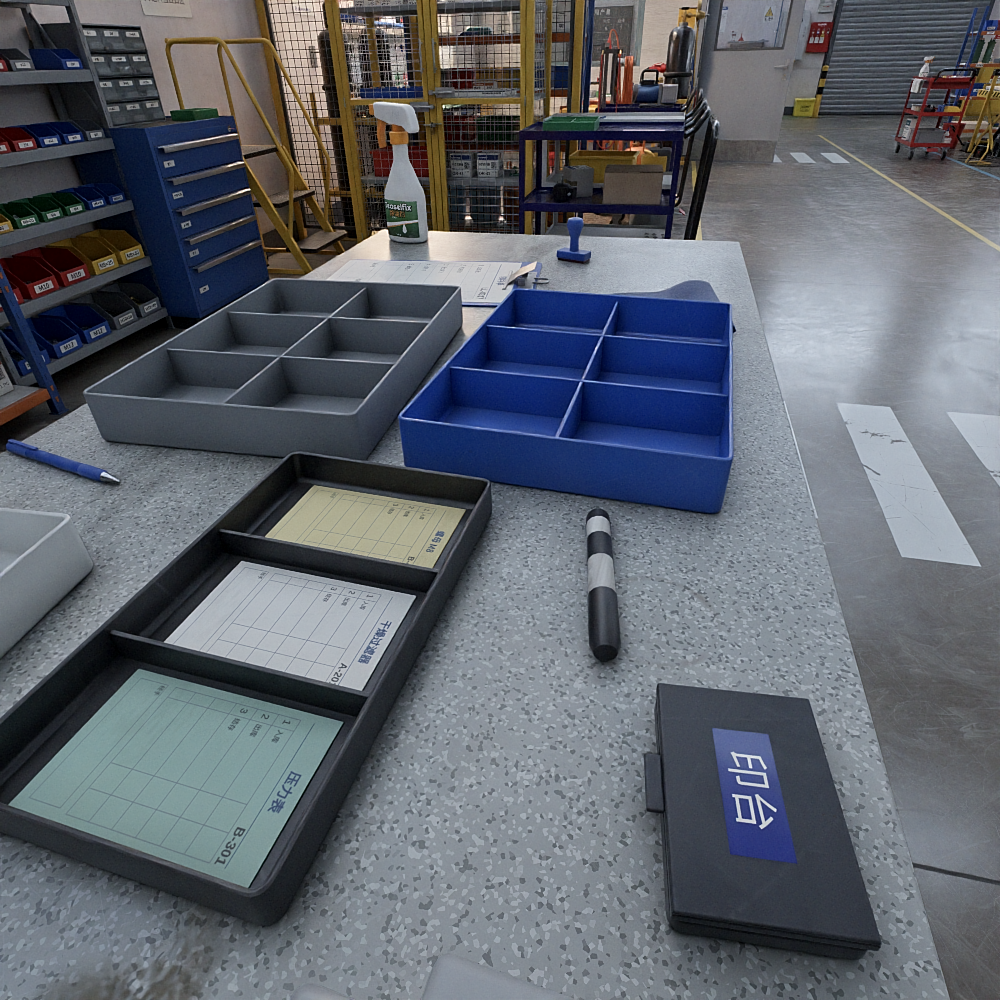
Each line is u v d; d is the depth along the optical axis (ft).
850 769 1.014
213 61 12.931
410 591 1.353
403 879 0.891
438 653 1.228
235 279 11.982
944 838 3.817
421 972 0.800
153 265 10.801
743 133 26.160
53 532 1.329
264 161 14.937
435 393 1.912
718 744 0.984
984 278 12.927
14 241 8.454
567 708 1.119
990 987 3.210
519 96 12.267
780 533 1.511
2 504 1.677
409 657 1.161
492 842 0.931
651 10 24.391
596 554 1.371
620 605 1.325
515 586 1.379
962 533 6.194
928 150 25.965
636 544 1.488
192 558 1.367
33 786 1.000
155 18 11.400
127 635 1.176
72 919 0.858
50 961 0.818
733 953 0.810
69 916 0.861
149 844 0.922
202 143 10.565
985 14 29.138
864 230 16.517
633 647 1.231
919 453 7.428
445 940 0.829
